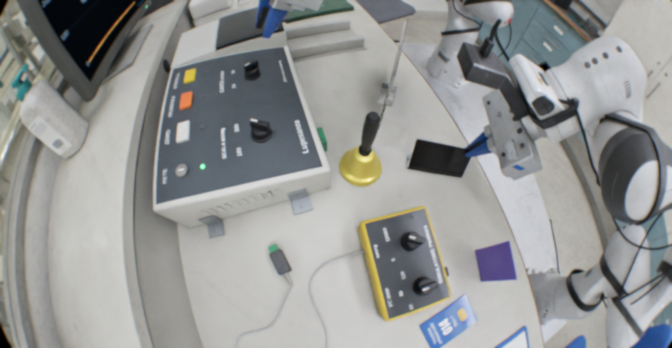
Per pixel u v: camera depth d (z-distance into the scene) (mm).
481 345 237
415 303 239
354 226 322
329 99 421
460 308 266
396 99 428
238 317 256
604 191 117
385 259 263
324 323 259
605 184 114
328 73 453
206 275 278
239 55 368
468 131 648
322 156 296
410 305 238
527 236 503
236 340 239
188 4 480
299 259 299
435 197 344
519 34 1297
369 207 334
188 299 256
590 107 139
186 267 280
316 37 509
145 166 255
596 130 149
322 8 564
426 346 245
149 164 266
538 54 1205
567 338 699
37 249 108
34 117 98
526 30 1209
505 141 244
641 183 67
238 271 286
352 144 379
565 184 1209
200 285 270
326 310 270
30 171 120
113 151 205
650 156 57
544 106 172
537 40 1153
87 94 187
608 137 118
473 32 546
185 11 459
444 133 398
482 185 355
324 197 339
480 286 281
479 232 319
